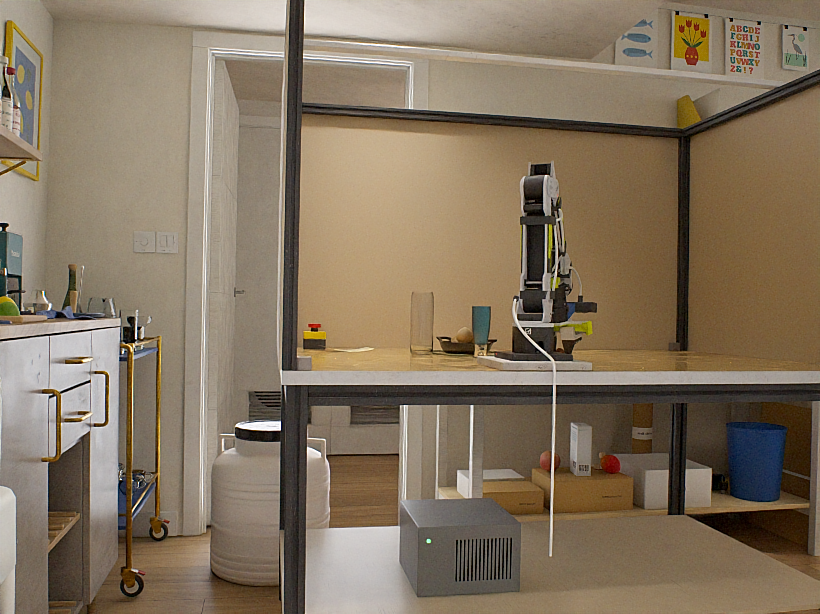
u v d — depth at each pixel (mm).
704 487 2888
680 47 3483
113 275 3043
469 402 1609
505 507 2755
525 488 2814
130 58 3054
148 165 3068
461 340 2177
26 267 2759
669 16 3489
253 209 4760
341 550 2210
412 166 2538
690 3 3490
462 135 2569
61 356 1668
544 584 1954
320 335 2370
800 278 2101
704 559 2161
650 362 1980
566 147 2636
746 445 2988
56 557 1923
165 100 3080
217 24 3062
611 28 3032
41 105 2884
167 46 3081
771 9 3520
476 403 1612
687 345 2687
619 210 2671
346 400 1562
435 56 1980
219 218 3220
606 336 2662
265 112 4773
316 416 4832
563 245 1855
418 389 1589
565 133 2635
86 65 3022
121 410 3049
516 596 1868
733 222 2423
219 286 3244
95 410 2006
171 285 3085
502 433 3340
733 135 2426
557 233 1856
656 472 2855
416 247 2541
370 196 2513
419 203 2542
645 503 2849
